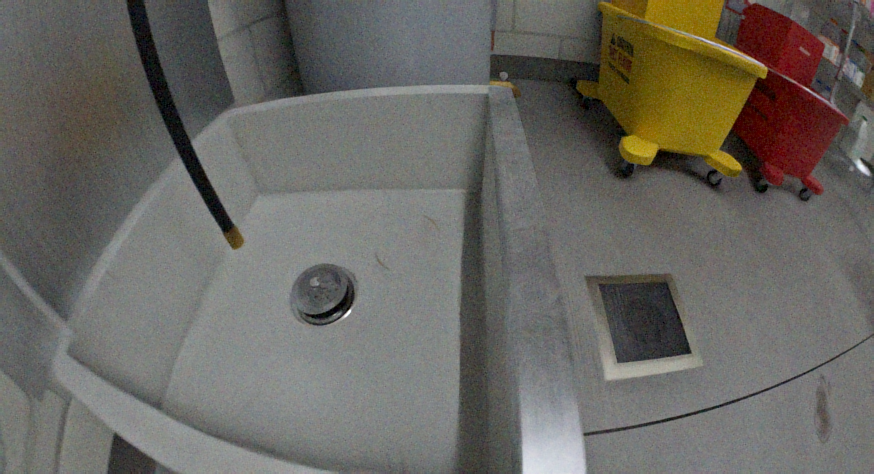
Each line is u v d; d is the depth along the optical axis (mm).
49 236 165
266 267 527
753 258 594
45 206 155
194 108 453
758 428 338
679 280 560
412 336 448
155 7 270
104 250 274
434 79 641
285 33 728
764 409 358
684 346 464
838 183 935
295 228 594
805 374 377
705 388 408
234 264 530
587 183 761
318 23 519
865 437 208
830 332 423
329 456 328
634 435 376
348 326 456
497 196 356
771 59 627
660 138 702
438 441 350
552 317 233
